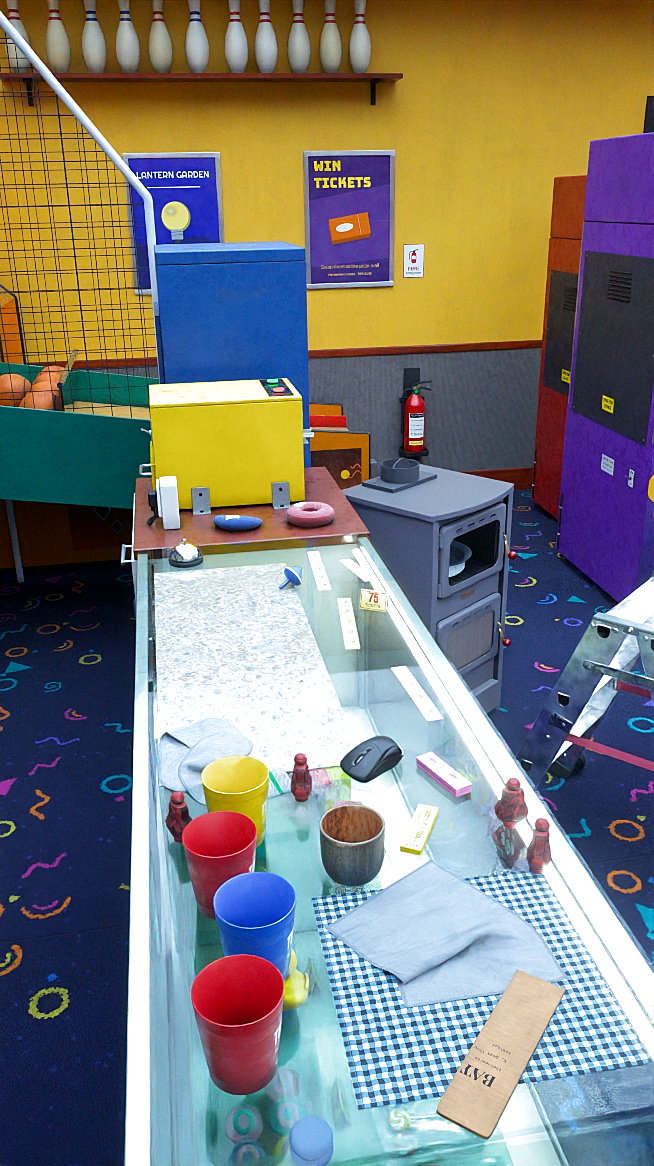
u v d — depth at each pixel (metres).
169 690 1.704
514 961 1.087
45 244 4.981
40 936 2.420
